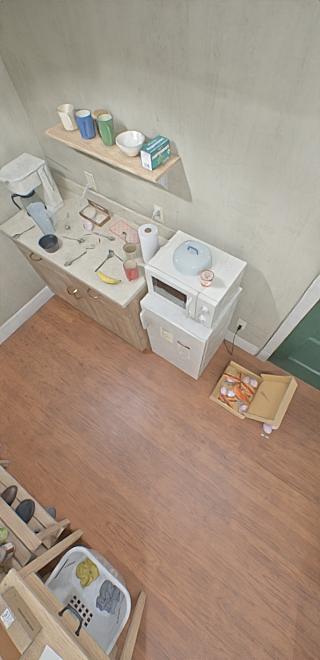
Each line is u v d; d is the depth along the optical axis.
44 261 1.844
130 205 1.732
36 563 1.189
